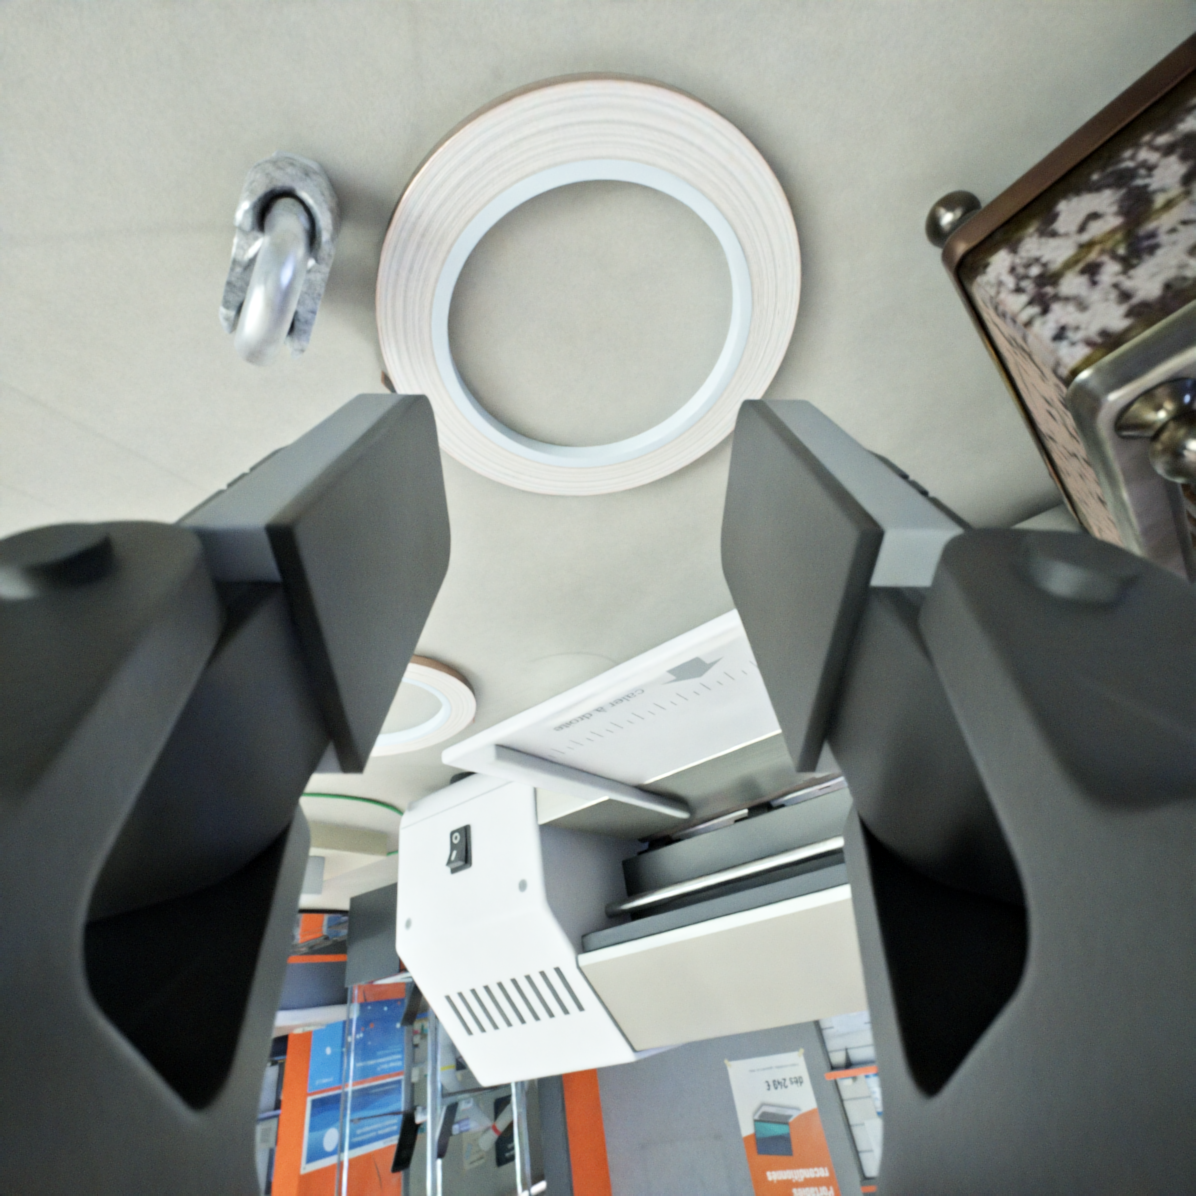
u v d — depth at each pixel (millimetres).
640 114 119
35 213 120
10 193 117
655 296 155
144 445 165
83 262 128
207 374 152
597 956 298
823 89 125
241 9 102
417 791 416
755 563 62
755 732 265
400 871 367
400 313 142
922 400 200
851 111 129
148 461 170
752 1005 278
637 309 157
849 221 148
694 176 129
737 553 70
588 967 300
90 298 134
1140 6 123
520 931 311
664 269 150
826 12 115
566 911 314
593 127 119
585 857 347
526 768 235
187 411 159
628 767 275
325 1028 2200
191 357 148
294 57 108
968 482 240
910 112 131
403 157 122
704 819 380
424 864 358
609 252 144
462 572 232
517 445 180
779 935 262
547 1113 3035
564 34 111
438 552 72
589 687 207
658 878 357
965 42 123
